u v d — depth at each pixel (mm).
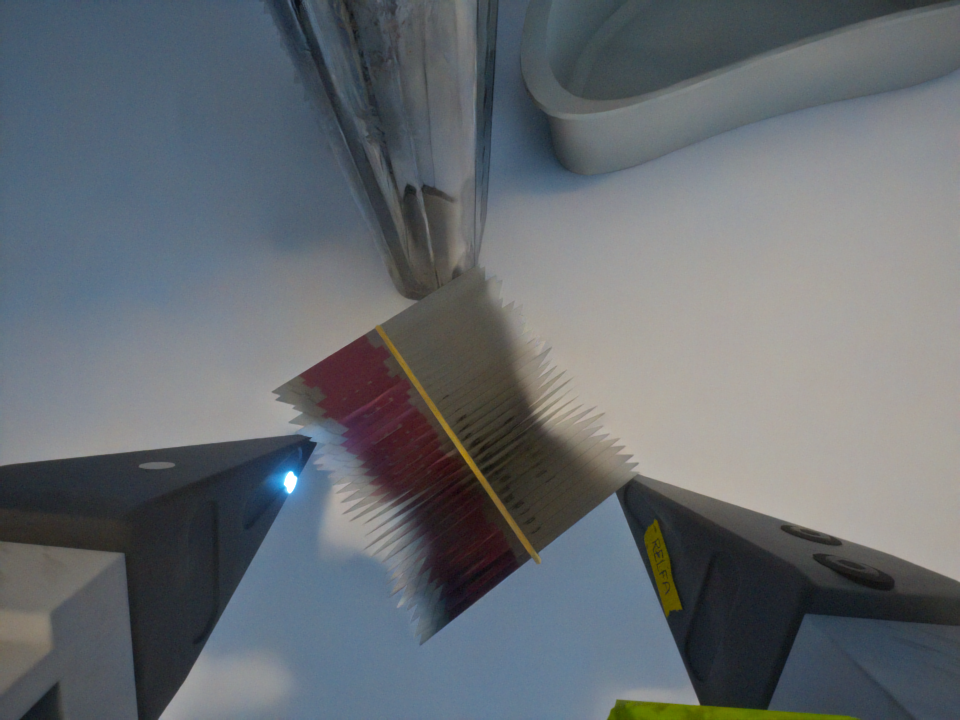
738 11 189
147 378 142
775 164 170
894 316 151
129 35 184
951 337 150
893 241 160
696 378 144
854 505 133
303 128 171
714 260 157
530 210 162
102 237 156
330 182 164
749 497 133
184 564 53
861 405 142
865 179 168
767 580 54
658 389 143
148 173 164
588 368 145
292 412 139
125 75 178
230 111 173
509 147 170
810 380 144
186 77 178
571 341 147
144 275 152
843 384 144
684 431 139
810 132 174
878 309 152
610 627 123
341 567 126
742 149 171
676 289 153
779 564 52
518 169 167
